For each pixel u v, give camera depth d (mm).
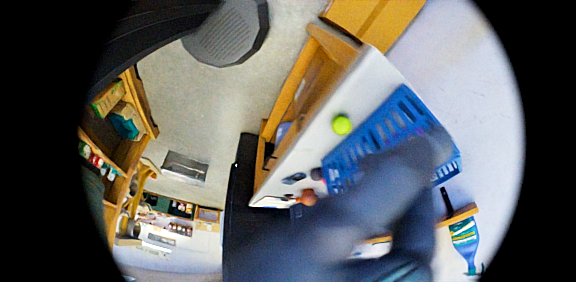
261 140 1230
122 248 1816
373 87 220
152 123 1163
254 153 1413
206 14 381
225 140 1620
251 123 1441
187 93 999
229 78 986
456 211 283
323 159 400
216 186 2982
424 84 527
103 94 361
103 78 97
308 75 719
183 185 2957
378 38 666
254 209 1078
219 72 923
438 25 391
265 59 910
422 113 273
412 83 596
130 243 927
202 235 4573
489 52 179
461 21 257
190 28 377
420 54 536
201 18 378
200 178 1855
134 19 86
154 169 2049
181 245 3750
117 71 137
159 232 3460
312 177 444
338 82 234
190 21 322
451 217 254
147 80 750
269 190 621
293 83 845
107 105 426
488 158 226
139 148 963
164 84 851
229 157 1948
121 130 767
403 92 205
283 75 1041
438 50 428
